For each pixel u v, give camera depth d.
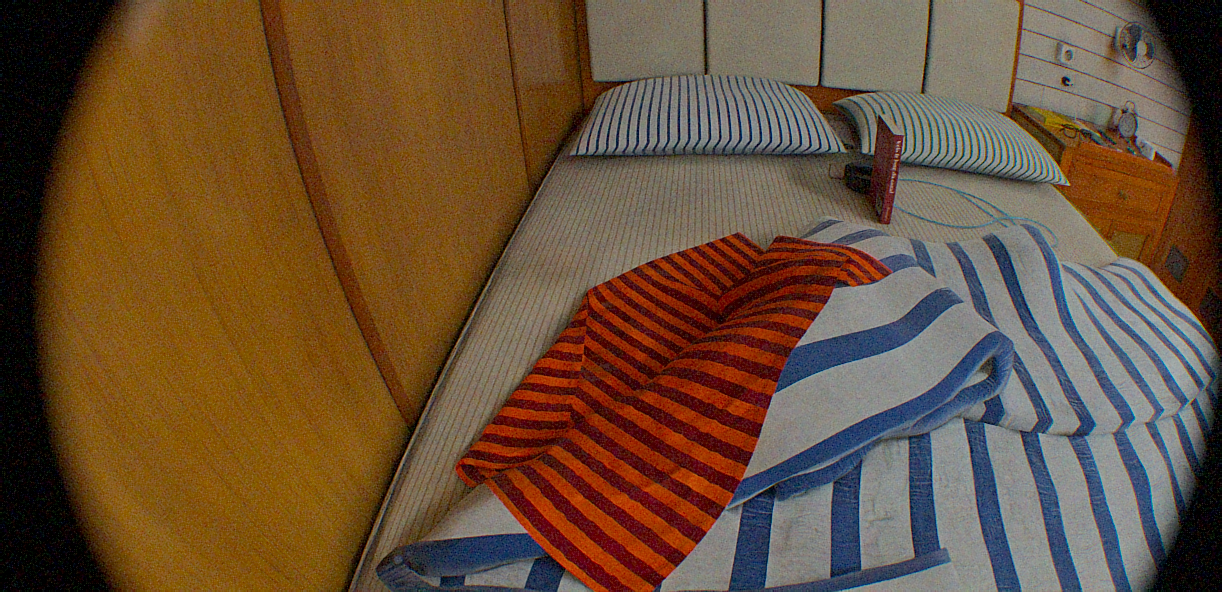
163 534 0.234
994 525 0.407
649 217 0.958
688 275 0.812
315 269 0.448
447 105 0.701
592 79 1.479
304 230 0.427
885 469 0.480
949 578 0.353
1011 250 0.660
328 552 0.437
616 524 0.440
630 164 1.150
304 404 0.429
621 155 1.196
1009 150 0.993
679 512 0.447
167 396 0.262
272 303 0.387
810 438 0.444
